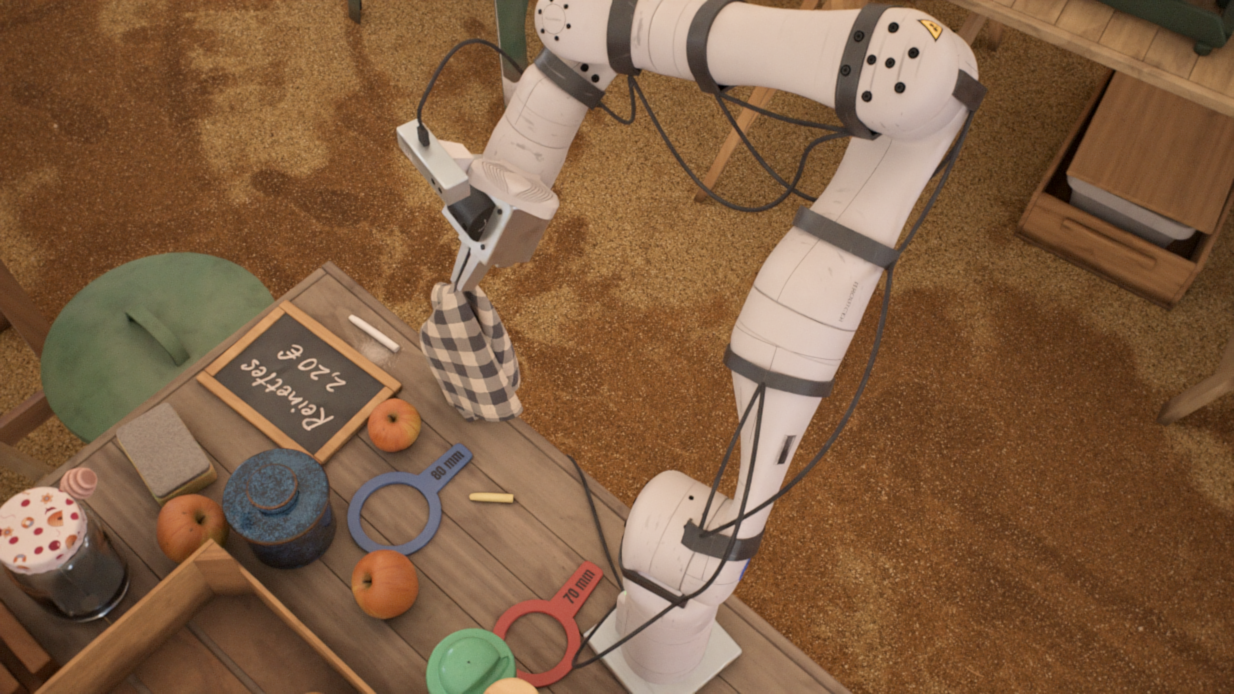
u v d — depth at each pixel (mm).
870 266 934
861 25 877
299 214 2536
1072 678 2064
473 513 1359
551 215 1123
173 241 2486
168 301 1824
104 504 1347
